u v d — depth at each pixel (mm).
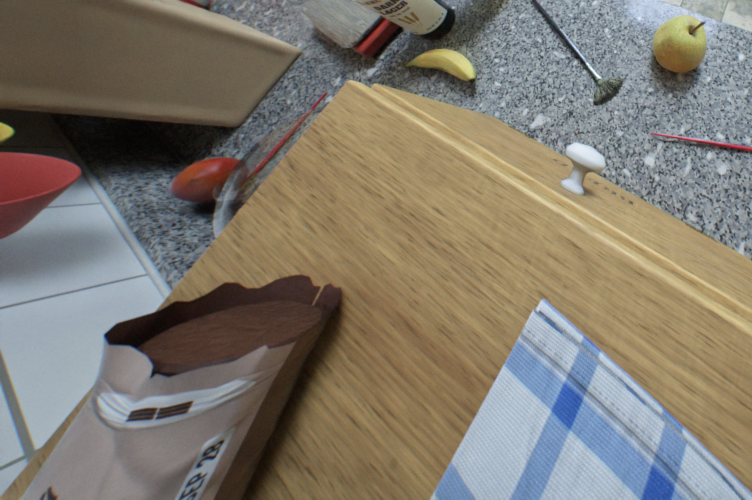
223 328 116
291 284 146
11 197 243
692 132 344
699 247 213
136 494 85
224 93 401
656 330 124
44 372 200
